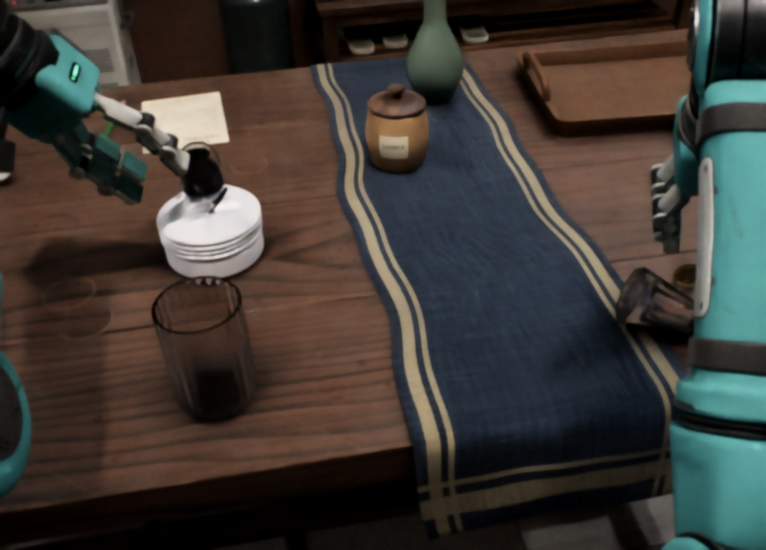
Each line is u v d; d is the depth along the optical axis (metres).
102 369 0.663
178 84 1.117
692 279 0.730
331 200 0.863
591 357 0.657
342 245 0.796
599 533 1.352
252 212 0.753
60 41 0.593
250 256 0.761
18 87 0.568
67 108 0.593
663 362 0.647
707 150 0.409
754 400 0.377
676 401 0.415
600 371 0.642
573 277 0.742
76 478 0.574
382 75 1.121
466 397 0.624
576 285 0.733
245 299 0.732
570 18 2.527
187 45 2.543
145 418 0.618
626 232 0.800
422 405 0.618
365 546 1.344
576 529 1.359
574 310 0.705
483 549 1.333
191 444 0.596
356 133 0.983
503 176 0.891
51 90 0.578
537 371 0.646
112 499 0.565
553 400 0.616
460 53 1.006
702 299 0.404
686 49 1.132
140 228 0.830
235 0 2.226
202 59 2.579
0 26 0.549
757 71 0.401
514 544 1.339
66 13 2.131
